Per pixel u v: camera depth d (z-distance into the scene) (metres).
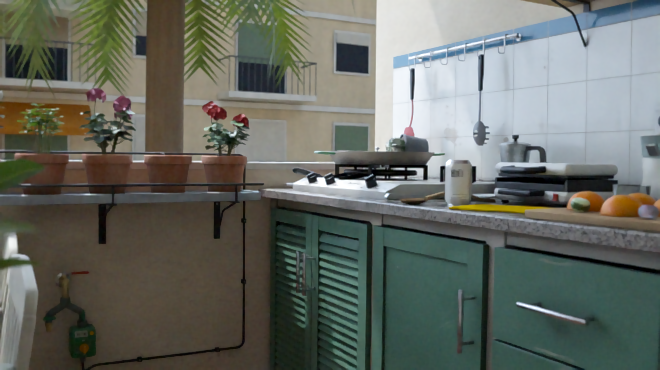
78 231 2.196
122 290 2.271
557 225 1.196
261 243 2.514
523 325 1.316
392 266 1.751
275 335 2.436
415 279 1.659
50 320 2.082
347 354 1.968
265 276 2.526
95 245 2.223
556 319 1.239
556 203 1.605
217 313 2.439
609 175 1.644
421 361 1.637
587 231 1.136
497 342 1.383
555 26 1.981
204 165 2.285
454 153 2.418
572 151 1.931
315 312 2.136
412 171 2.249
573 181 1.579
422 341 1.633
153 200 2.111
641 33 1.719
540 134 2.043
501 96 2.196
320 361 2.114
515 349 1.336
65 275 2.129
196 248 2.393
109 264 2.248
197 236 2.393
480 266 1.430
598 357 1.152
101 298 2.238
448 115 2.447
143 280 2.305
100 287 2.236
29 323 1.105
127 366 2.287
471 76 2.331
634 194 1.249
